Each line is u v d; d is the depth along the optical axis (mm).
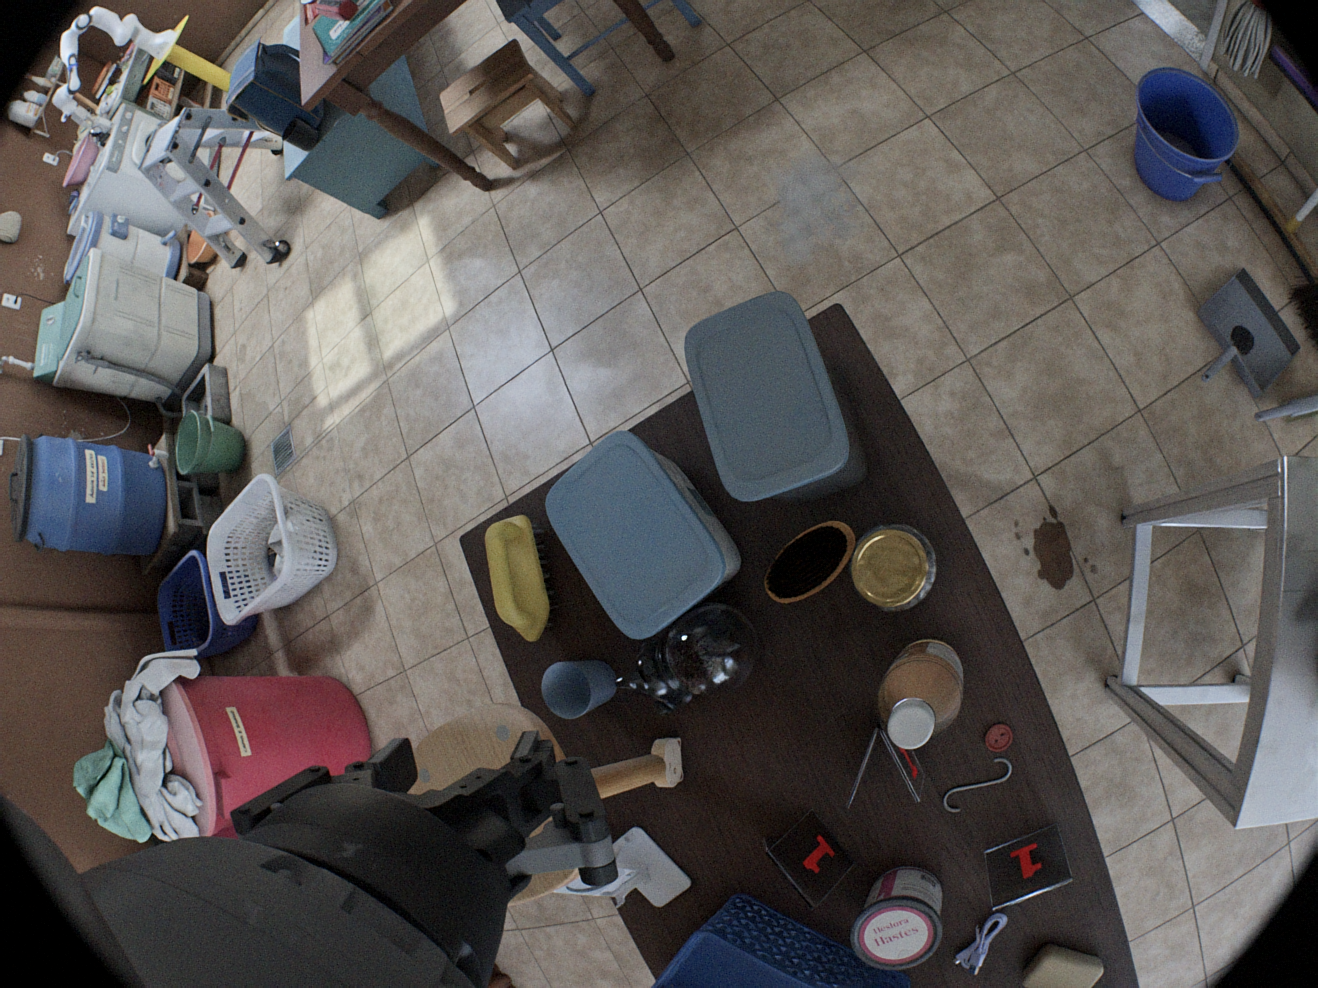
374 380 2129
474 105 1710
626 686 677
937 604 641
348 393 2181
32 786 1344
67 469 1771
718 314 571
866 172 1523
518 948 1649
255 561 2227
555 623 818
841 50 1586
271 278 2554
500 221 1988
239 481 2452
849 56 1574
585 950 1562
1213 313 1127
